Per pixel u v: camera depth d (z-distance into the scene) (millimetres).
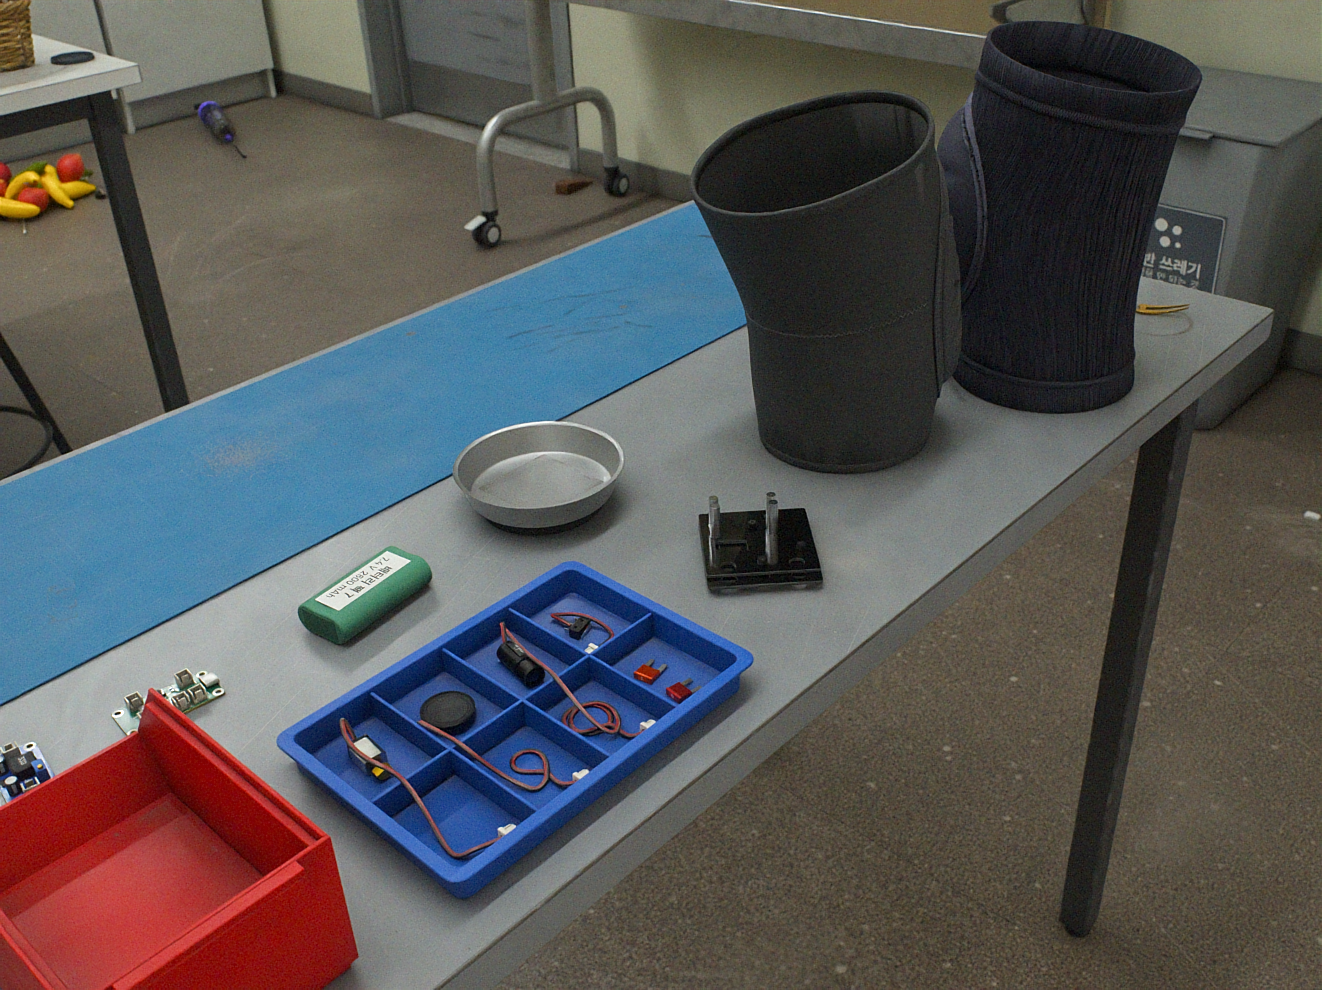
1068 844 1529
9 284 3143
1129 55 901
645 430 922
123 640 734
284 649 725
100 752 609
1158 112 812
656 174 3488
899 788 1615
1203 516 2102
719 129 3285
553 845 595
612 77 3466
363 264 3168
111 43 4045
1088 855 1349
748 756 657
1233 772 1617
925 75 2824
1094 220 850
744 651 676
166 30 4155
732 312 1083
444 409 956
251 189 3685
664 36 3285
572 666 674
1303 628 1851
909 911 1455
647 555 790
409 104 4288
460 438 918
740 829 1568
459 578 776
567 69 3558
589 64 3505
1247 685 1753
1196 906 1446
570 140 3665
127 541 821
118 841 597
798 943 1424
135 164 3926
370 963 543
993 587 1961
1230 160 2079
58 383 2672
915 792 1609
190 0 4180
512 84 3920
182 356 2760
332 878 511
